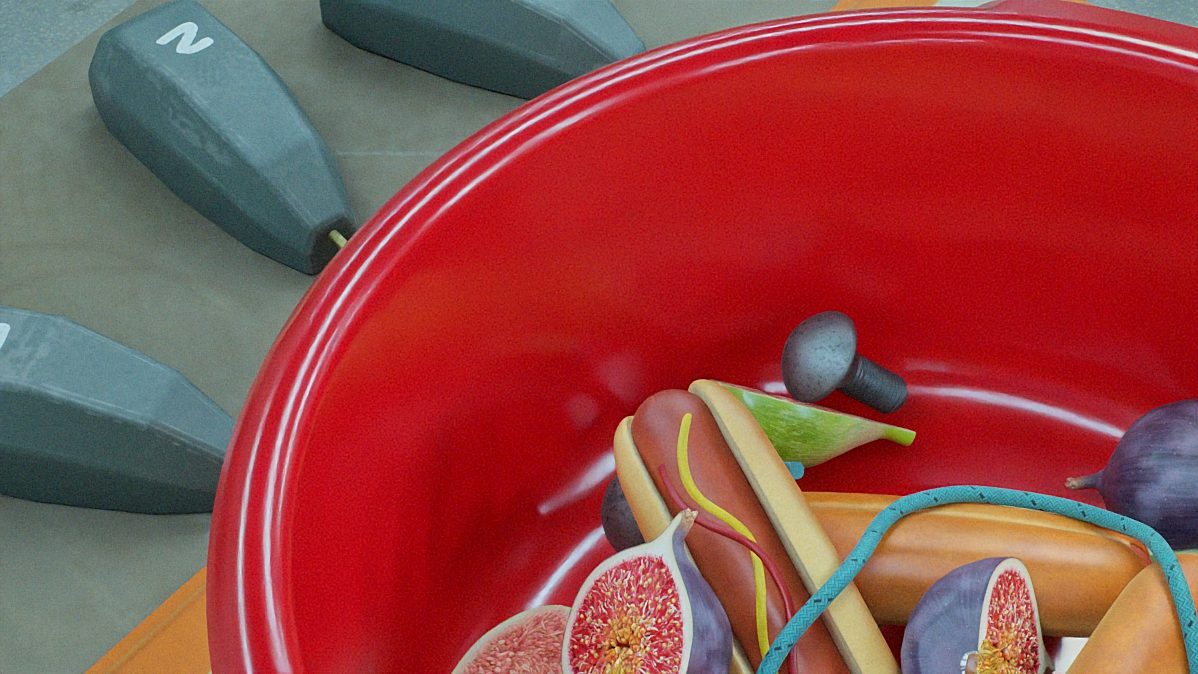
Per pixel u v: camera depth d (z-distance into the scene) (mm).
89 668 757
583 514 786
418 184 696
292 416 640
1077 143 754
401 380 697
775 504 673
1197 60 726
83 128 919
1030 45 737
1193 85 727
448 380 721
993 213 777
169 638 762
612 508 754
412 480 715
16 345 781
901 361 816
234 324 852
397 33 927
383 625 703
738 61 733
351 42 945
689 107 735
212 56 871
